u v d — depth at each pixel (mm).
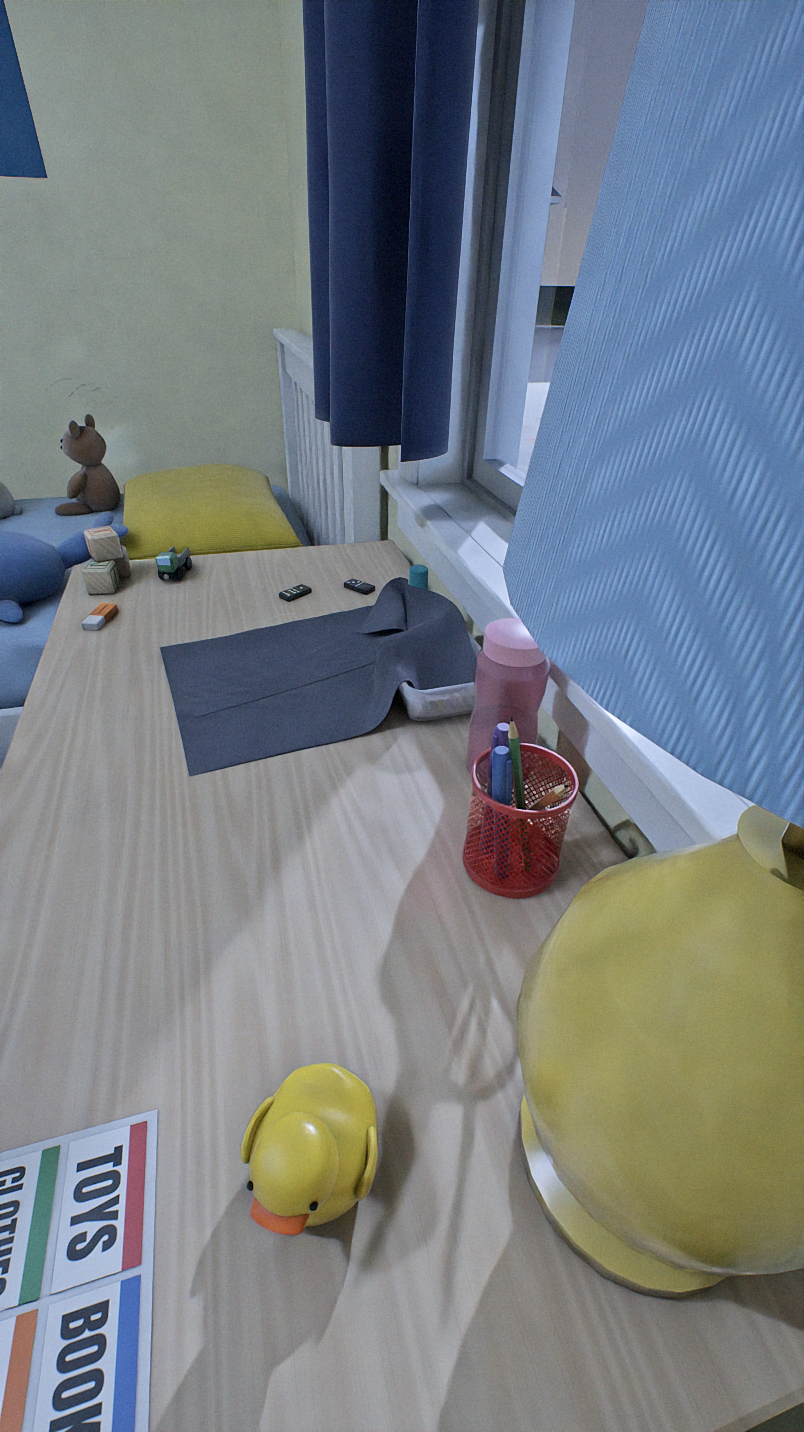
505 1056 407
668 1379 291
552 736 701
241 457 2152
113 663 786
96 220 1710
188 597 944
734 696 97
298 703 723
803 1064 208
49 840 547
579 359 123
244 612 908
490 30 746
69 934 472
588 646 122
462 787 616
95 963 453
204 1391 284
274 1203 289
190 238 1787
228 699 725
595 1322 306
